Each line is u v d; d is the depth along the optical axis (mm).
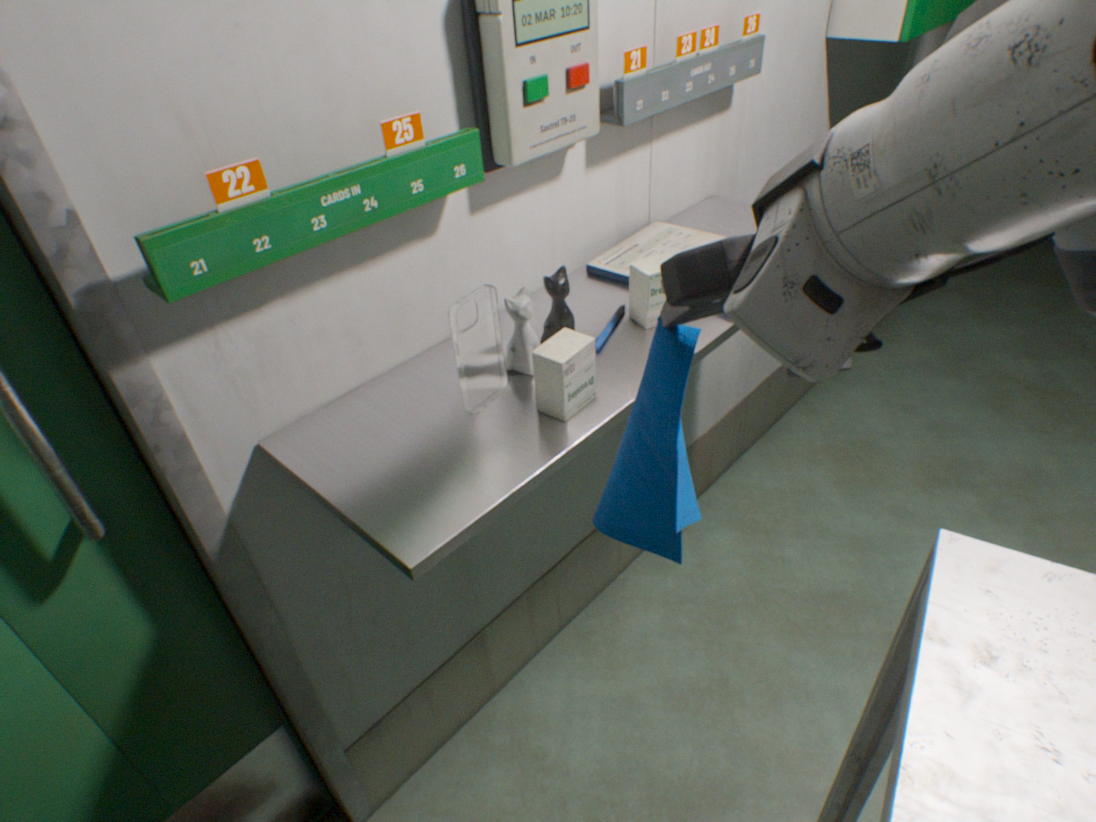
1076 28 214
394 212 774
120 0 565
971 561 641
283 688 1011
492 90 839
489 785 1359
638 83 996
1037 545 1750
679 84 1067
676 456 588
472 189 916
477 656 1389
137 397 695
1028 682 543
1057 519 1815
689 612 1653
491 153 897
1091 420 2123
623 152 1119
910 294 347
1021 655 562
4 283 632
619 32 1006
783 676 1506
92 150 590
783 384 2115
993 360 2409
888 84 1822
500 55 804
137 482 797
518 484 732
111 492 779
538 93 855
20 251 631
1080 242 316
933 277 331
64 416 712
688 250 413
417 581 1155
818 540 1807
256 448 825
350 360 877
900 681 775
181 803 1039
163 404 717
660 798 1321
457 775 1379
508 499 724
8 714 790
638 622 1640
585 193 1089
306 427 836
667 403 578
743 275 345
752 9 1231
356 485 746
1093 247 311
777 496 1945
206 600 931
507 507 728
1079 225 311
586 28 881
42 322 666
